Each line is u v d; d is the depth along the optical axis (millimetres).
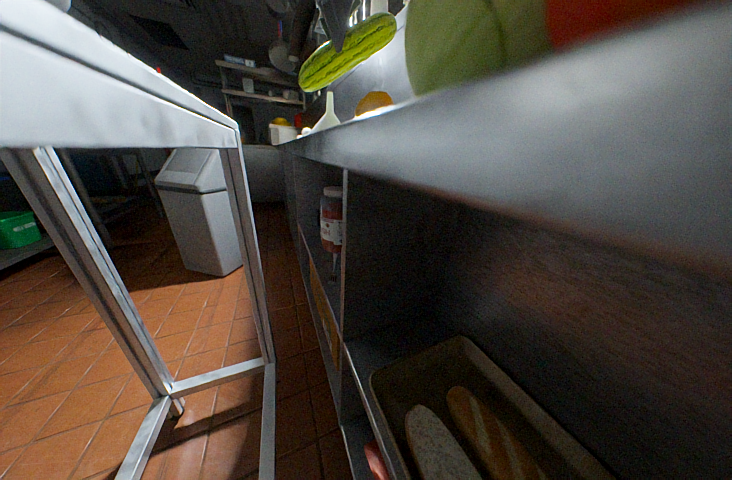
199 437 625
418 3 121
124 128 114
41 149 349
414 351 400
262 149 2543
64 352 842
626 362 223
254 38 3593
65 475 539
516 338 329
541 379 302
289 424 669
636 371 217
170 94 166
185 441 615
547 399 297
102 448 590
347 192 286
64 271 1336
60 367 787
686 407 191
